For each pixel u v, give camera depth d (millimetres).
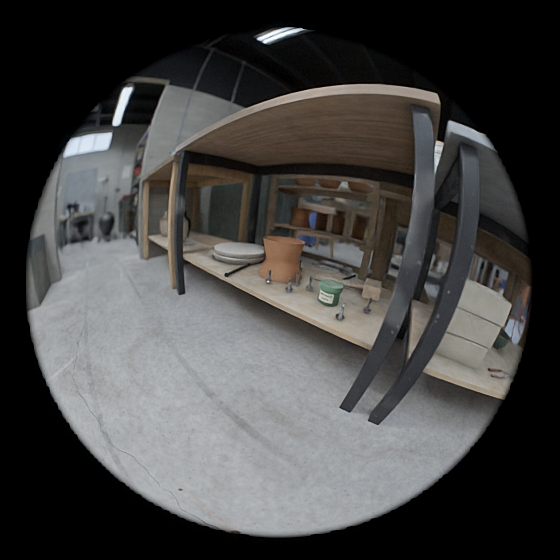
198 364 600
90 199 2293
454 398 419
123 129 2128
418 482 159
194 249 1154
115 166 2504
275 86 1851
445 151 229
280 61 1250
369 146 524
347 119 373
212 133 565
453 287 254
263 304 1094
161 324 762
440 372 317
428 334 302
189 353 640
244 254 921
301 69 1486
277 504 190
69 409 179
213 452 310
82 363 377
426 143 211
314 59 1171
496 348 342
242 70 1325
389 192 805
